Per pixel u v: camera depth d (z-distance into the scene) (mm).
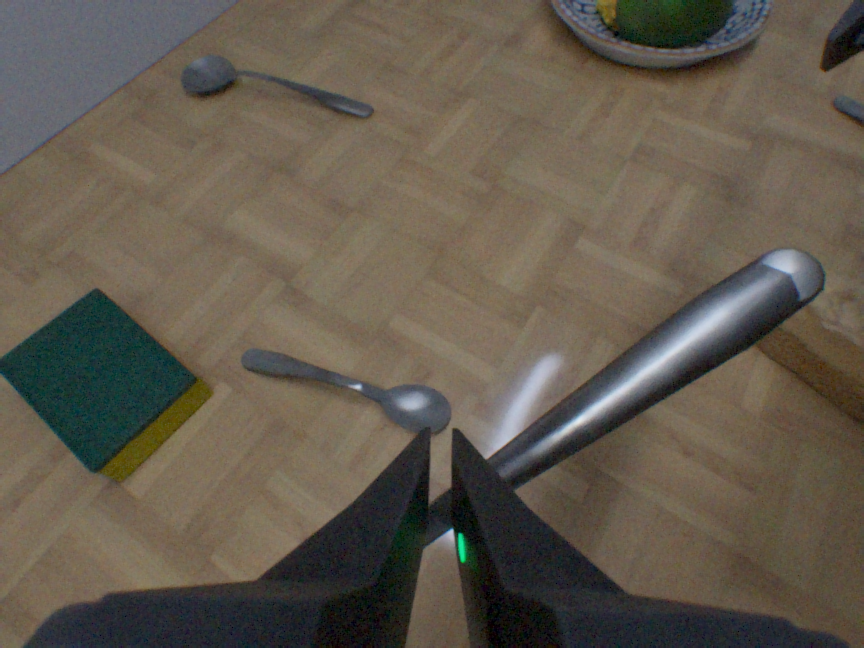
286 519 275
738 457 284
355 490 281
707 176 383
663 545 264
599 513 272
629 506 273
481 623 82
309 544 75
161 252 365
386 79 449
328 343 326
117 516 279
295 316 336
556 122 417
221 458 292
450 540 268
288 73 457
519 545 75
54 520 279
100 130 428
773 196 372
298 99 440
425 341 324
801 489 275
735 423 293
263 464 290
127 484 287
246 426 301
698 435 290
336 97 425
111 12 418
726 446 287
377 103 434
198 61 453
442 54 464
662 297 334
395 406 300
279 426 300
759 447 286
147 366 288
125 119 434
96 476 289
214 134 422
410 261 354
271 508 278
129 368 287
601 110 422
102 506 281
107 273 357
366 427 298
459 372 313
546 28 477
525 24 481
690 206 370
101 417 272
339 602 52
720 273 342
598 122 415
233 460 291
